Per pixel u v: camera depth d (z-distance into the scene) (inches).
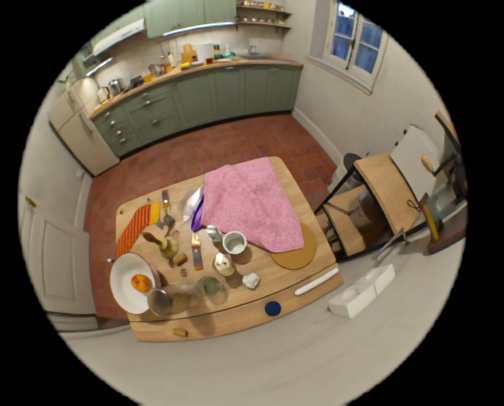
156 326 14.18
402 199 17.62
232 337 13.23
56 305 12.84
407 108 19.27
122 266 15.66
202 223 20.00
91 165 56.15
